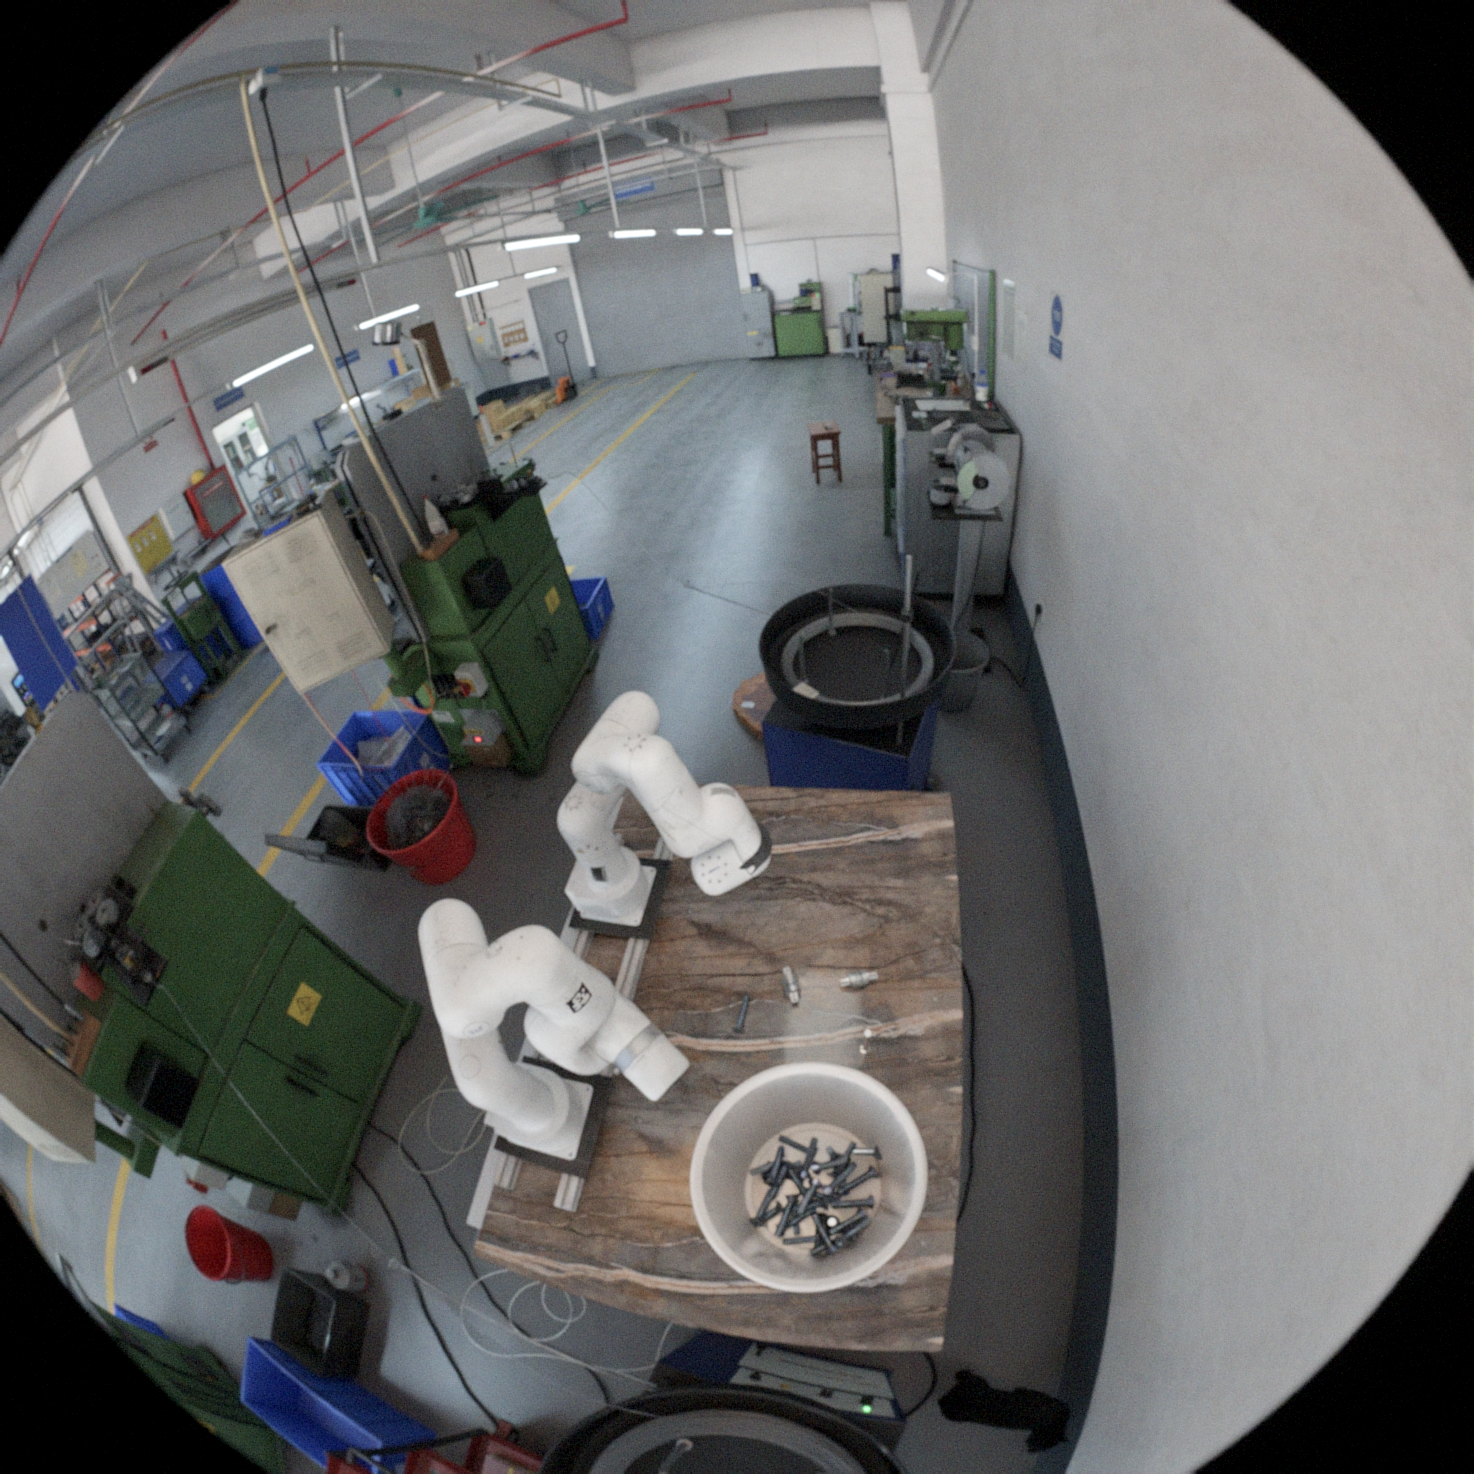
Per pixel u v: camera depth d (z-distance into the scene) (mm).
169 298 2671
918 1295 595
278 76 819
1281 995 646
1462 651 304
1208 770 1016
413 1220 1375
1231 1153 638
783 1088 694
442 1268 1260
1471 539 256
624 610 3758
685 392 8199
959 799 2327
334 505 1824
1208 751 1020
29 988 632
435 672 2478
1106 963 1465
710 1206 576
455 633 2326
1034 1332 943
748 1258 528
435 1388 922
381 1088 1729
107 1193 1081
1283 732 746
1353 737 551
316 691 3768
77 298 2204
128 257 1898
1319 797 631
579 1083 880
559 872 2366
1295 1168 446
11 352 1575
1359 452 464
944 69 2493
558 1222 739
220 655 4552
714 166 6756
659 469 5669
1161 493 1199
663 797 773
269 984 1403
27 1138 439
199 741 3644
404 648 2322
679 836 812
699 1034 962
